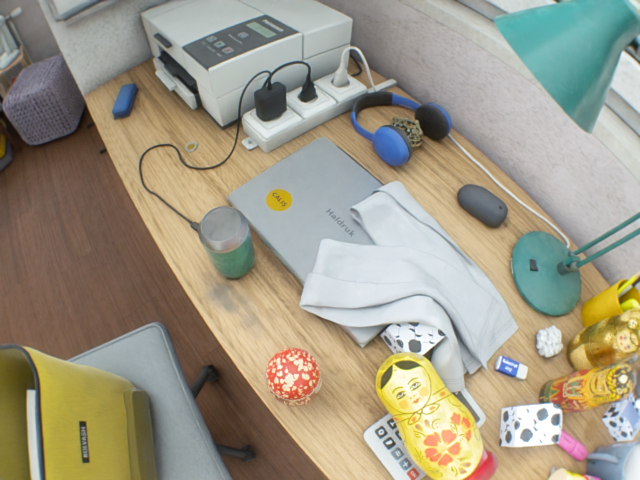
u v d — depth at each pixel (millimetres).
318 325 490
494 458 327
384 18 650
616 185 440
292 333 483
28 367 465
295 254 514
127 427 553
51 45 1765
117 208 1447
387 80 752
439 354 411
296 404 358
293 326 488
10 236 1359
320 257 493
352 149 641
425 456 332
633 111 395
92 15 583
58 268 1297
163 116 678
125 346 731
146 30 697
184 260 527
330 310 472
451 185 614
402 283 444
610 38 156
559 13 172
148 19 636
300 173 583
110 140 647
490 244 560
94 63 687
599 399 312
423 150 650
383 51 721
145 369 706
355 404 440
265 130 597
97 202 1460
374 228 530
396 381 365
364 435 410
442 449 323
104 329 1192
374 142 610
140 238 1380
